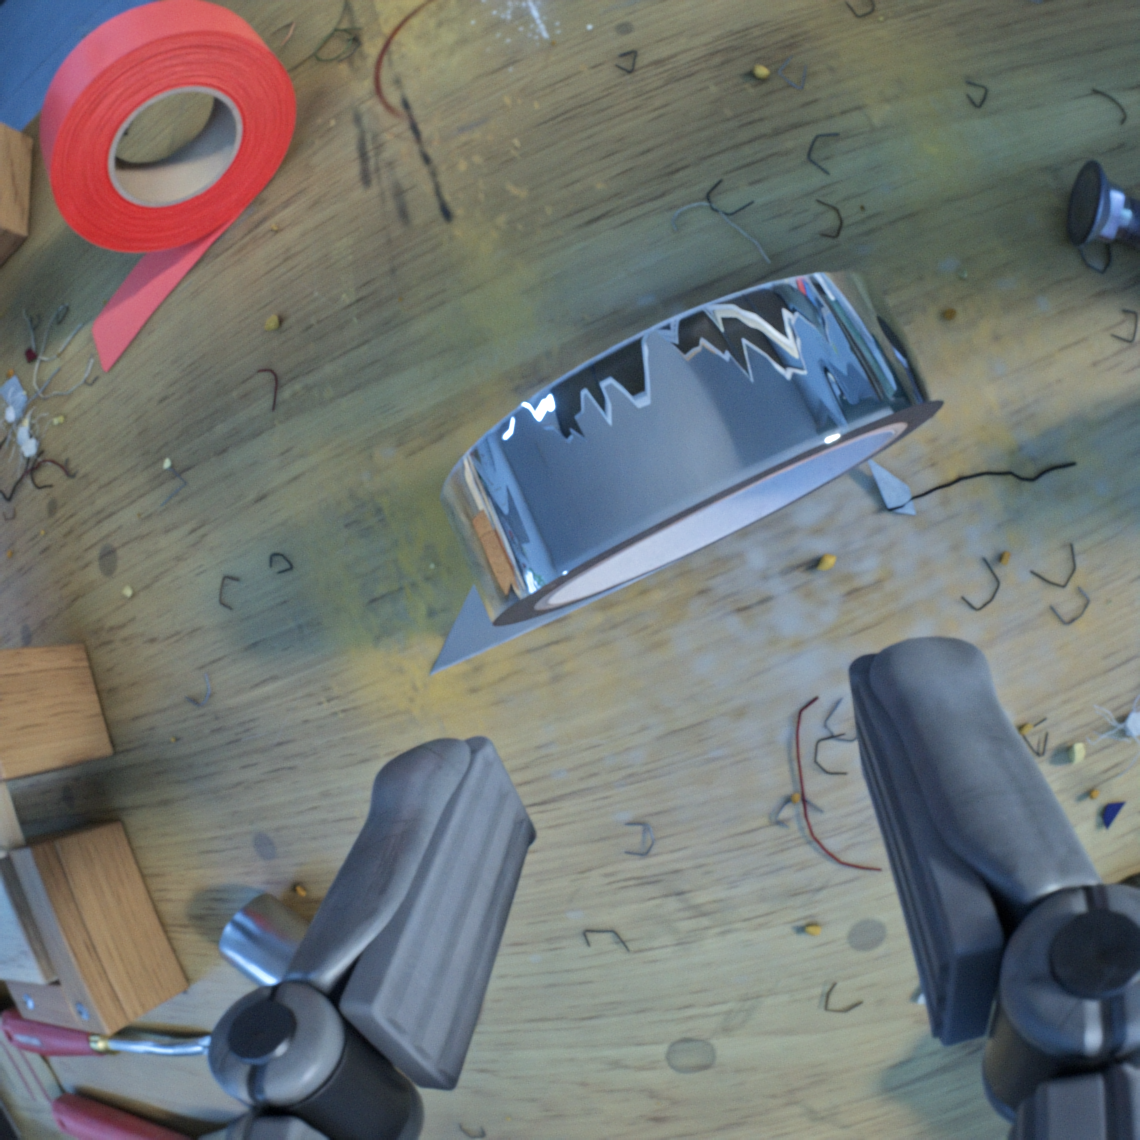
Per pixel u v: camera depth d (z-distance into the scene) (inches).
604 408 4.04
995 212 6.96
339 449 9.08
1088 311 6.59
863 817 6.99
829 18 7.63
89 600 10.41
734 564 7.62
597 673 7.95
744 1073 7.01
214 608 9.54
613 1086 7.45
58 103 6.63
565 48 8.64
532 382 8.40
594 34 8.54
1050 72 6.73
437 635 8.52
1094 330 6.56
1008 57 6.91
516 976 7.94
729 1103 7.00
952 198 7.12
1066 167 6.68
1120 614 6.30
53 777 10.62
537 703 8.12
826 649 7.28
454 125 9.01
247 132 8.74
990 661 6.74
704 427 3.87
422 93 9.22
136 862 9.84
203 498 9.72
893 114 7.35
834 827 7.08
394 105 9.34
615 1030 7.53
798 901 7.10
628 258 8.18
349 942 1.97
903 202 7.29
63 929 7.84
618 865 7.71
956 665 2.26
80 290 11.14
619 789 7.78
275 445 9.39
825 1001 6.86
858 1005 6.73
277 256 9.67
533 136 8.65
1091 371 6.56
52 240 11.67
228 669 9.41
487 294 8.65
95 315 10.90
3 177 11.39
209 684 9.50
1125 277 6.44
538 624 8.13
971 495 6.93
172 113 10.88
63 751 9.05
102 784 10.17
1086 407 6.57
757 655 7.48
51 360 11.23
